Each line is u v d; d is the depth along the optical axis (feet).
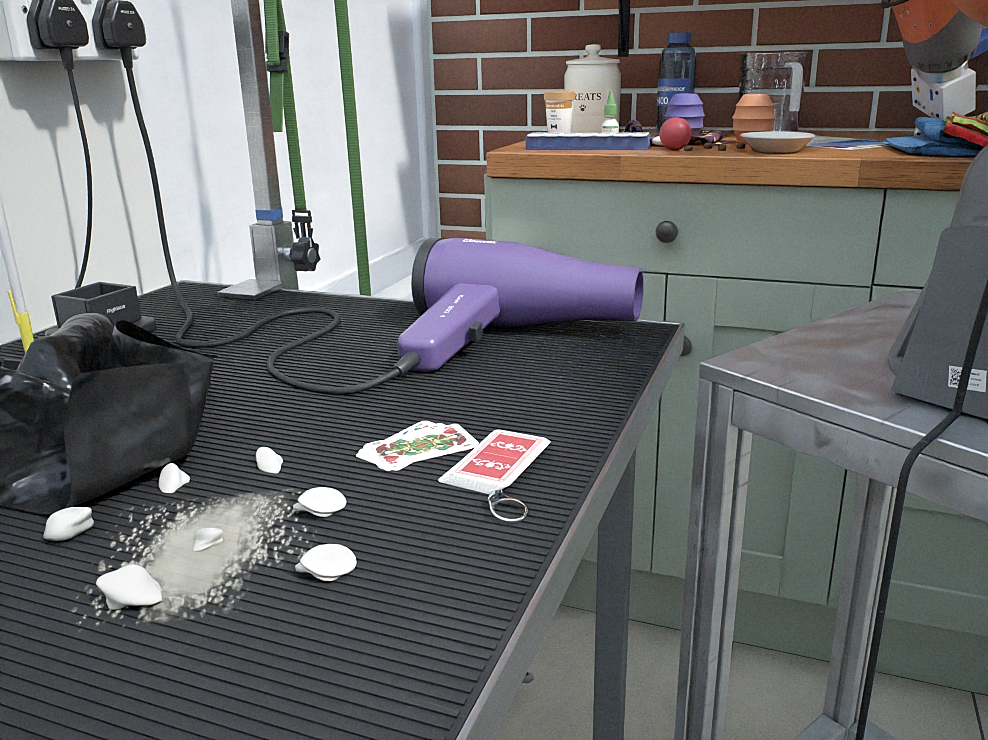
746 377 2.459
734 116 4.482
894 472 2.158
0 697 1.116
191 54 3.777
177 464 1.757
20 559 1.437
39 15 2.389
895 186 3.766
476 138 5.990
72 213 2.760
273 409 2.031
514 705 4.642
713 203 4.126
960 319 2.103
